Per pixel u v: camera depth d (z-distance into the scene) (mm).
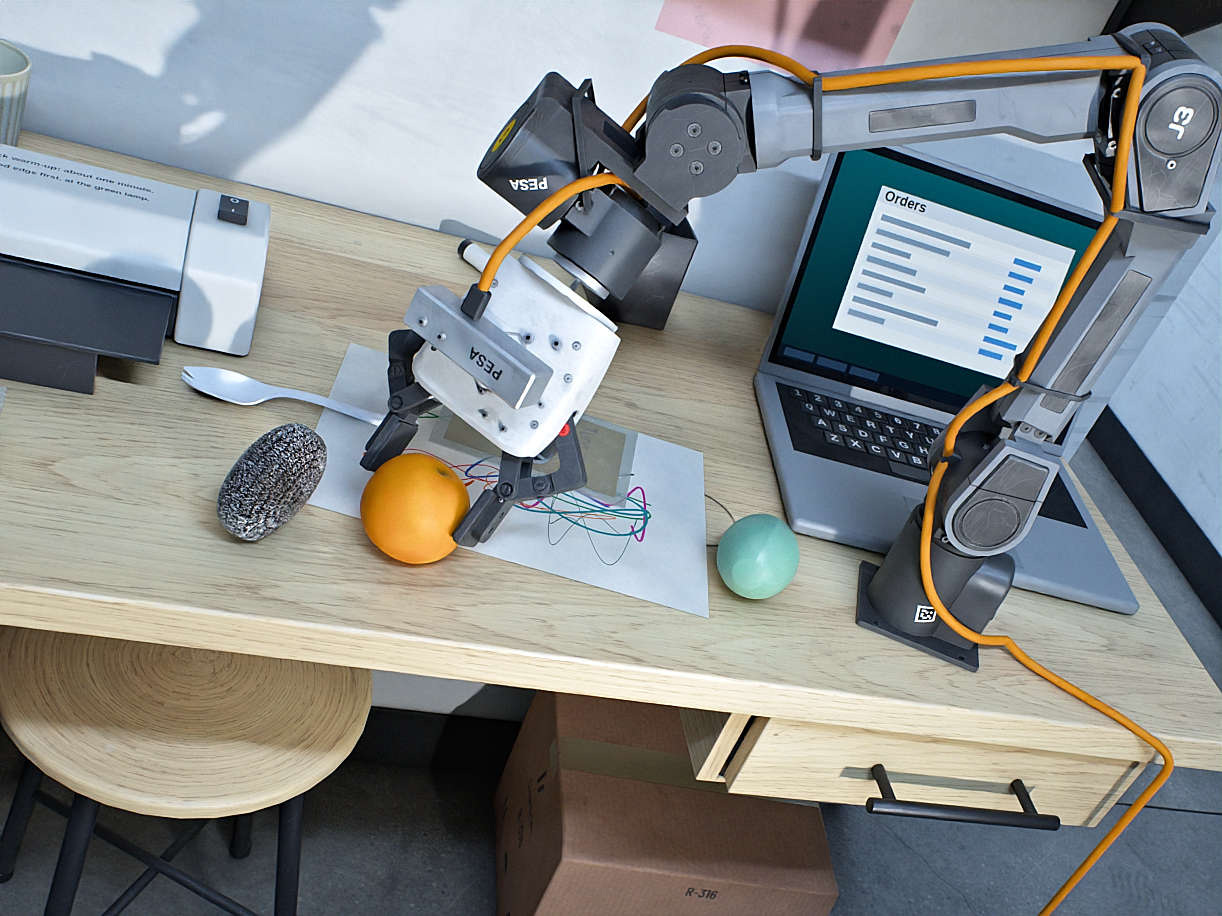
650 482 1017
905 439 1191
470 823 1654
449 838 1624
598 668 841
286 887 1196
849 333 1194
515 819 1547
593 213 784
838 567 1021
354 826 1587
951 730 951
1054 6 1183
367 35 1091
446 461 943
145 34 1059
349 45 1094
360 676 1160
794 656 915
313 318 1025
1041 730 970
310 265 1085
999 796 1037
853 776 985
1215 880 2100
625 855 1360
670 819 1420
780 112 748
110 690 1052
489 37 1110
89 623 741
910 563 951
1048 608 1087
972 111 746
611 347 805
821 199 1144
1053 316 811
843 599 990
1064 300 801
